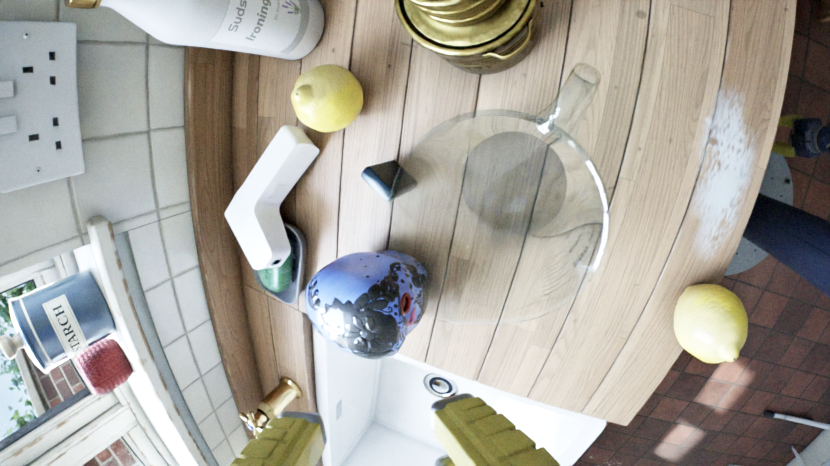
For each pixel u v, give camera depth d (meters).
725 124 0.176
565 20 0.210
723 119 0.176
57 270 0.335
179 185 0.361
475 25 0.174
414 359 0.393
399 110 0.298
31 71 0.151
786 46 0.127
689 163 0.201
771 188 0.610
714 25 0.154
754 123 0.163
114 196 0.281
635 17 0.184
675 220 0.220
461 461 0.086
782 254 0.456
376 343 0.261
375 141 0.319
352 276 0.271
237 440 0.574
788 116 0.431
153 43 0.266
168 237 0.363
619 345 0.274
